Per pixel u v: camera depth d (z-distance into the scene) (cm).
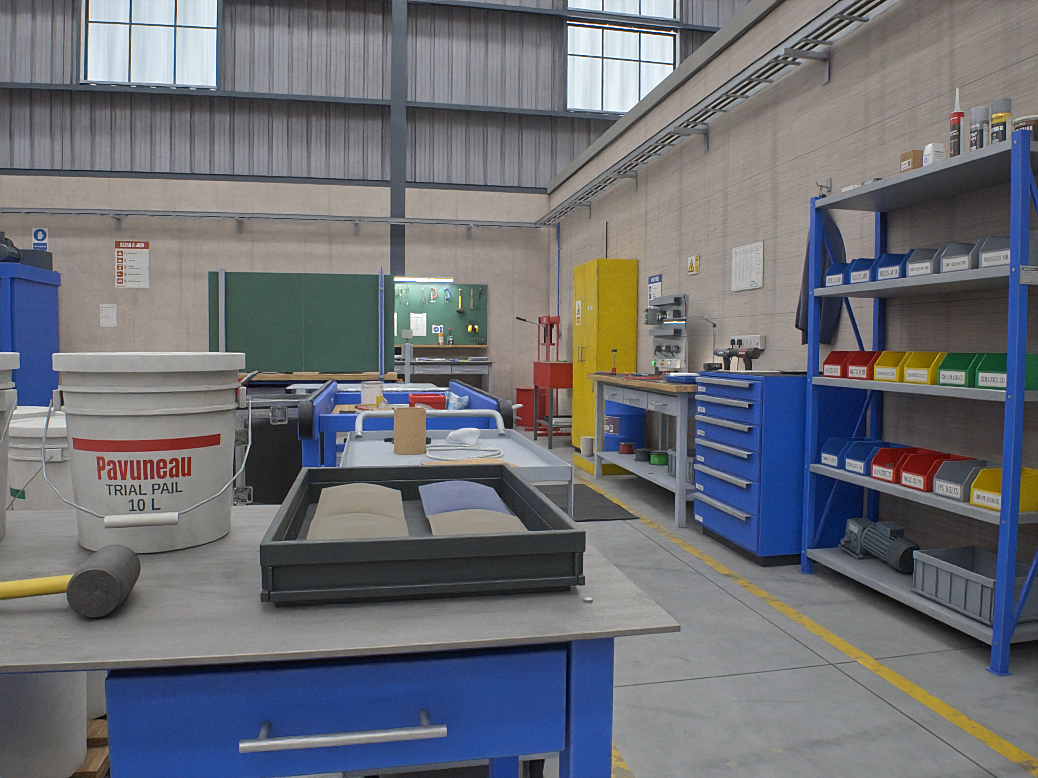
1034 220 267.7
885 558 314.6
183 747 71.7
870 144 360.7
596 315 680.3
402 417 194.8
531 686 78.5
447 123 1011.8
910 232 334.1
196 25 941.0
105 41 922.8
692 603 309.3
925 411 325.6
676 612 298.7
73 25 913.4
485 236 1009.1
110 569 74.2
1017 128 239.7
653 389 479.6
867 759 188.2
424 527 109.5
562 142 1044.1
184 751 71.7
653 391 479.6
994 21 282.7
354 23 980.1
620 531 431.2
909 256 290.9
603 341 682.6
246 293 539.0
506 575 83.4
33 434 168.4
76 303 911.1
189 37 940.1
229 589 84.5
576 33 1040.7
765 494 356.6
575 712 79.6
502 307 1018.6
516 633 72.6
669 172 611.5
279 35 962.1
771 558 361.2
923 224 325.7
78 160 920.9
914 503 332.2
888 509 349.7
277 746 69.2
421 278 971.8
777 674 240.4
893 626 281.0
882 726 205.1
